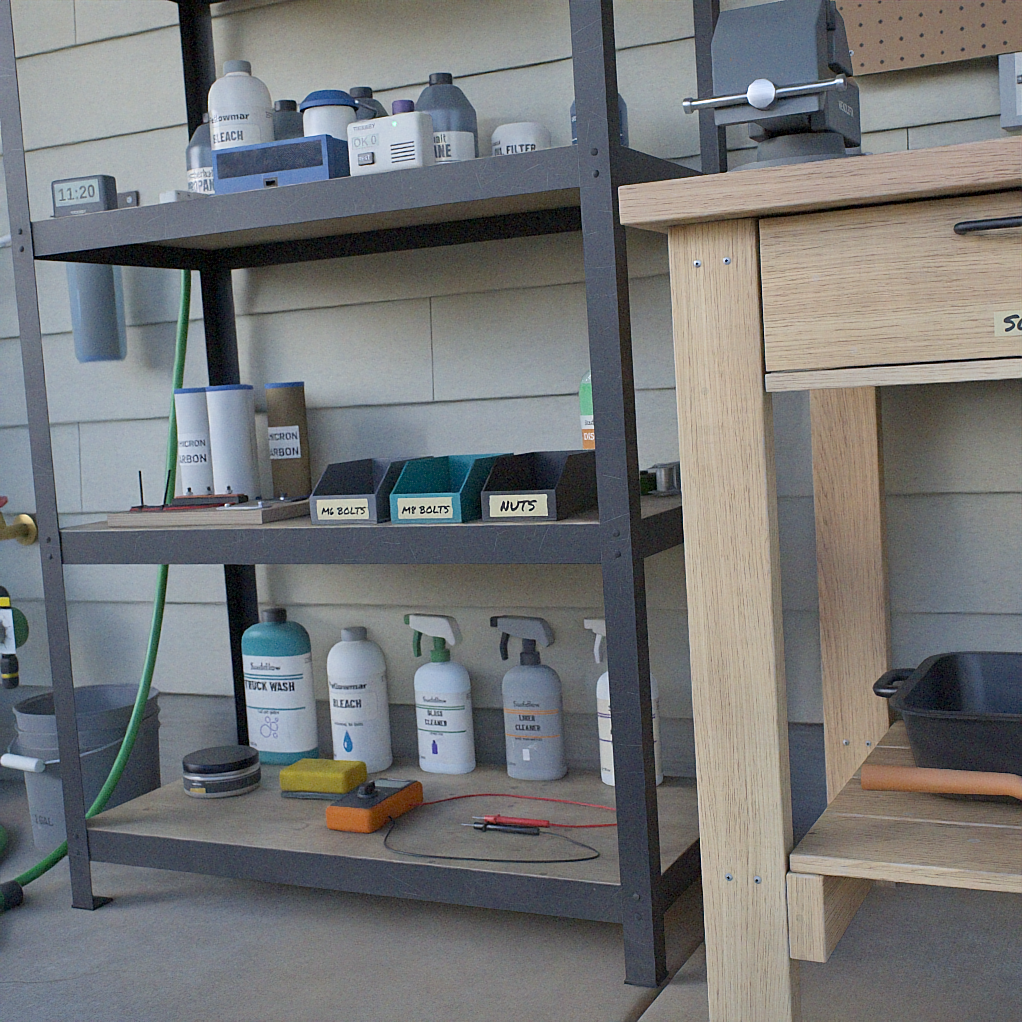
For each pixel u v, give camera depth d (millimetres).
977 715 1512
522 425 2202
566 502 1712
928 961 1690
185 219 1843
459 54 2174
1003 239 1272
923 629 1971
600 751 2090
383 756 2238
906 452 1949
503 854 1807
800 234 1351
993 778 1445
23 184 1952
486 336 2211
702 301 1399
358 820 1925
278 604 2443
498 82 2160
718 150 1945
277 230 2146
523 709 2126
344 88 2266
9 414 2651
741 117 1317
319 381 2348
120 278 2509
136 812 2097
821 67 1292
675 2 2021
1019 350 1277
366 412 2325
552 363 2163
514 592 2232
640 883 1660
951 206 1289
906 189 1254
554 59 2107
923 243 1303
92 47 2488
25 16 2537
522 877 1730
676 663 2131
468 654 2285
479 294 2213
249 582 2411
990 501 1915
